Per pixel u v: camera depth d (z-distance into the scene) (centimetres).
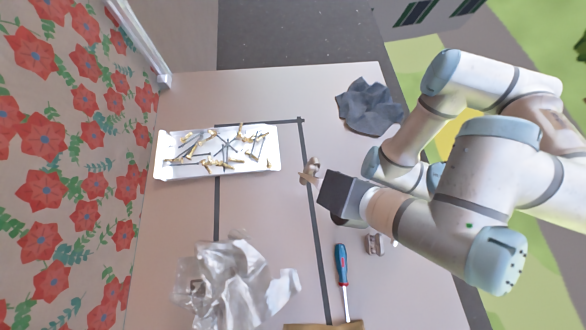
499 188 18.8
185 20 128.7
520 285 731.1
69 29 44.5
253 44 209.5
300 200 65.0
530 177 18.5
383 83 83.2
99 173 48.8
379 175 50.1
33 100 36.6
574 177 18.2
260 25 220.0
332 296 55.7
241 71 83.6
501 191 18.7
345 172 68.8
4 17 33.6
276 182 66.9
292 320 53.5
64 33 43.3
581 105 723.9
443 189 21.8
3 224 31.3
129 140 59.8
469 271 18.4
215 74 82.7
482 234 18.3
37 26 38.3
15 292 32.0
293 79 82.8
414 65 1187.2
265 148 71.2
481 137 20.1
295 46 210.0
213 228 61.3
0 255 30.7
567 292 648.1
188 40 130.7
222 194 65.1
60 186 39.9
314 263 58.5
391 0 1178.2
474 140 20.5
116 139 55.0
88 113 47.3
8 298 31.1
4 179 31.8
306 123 75.4
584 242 658.7
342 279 55.1
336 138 73.4
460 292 133.2
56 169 39.4
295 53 206.4
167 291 55.1
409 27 1163.0
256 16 225.0
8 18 34.1
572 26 740.2
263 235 60.9
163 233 60.4
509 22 874.8
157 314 53.2
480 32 953.8
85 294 42.9
